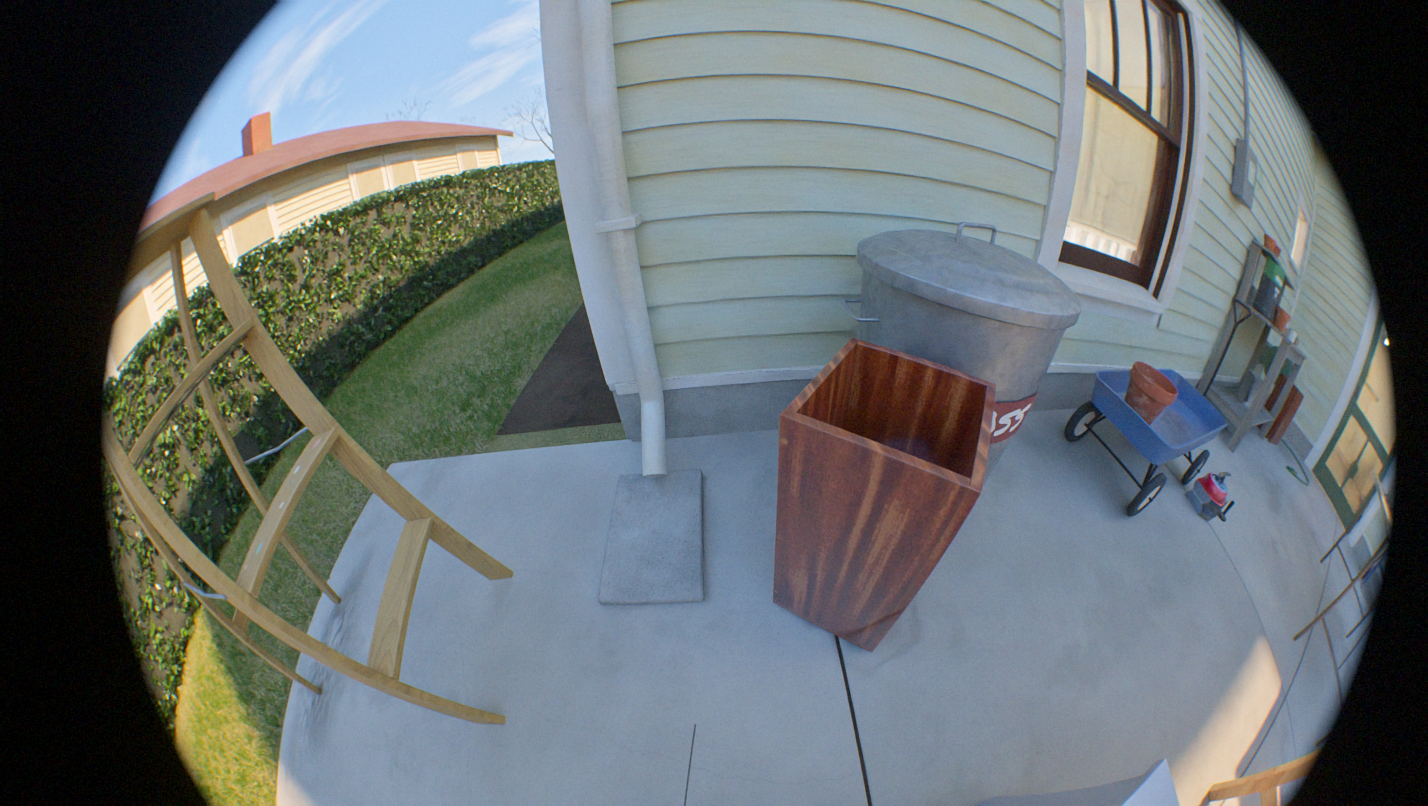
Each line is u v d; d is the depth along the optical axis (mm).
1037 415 1318
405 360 2037
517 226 4753
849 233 872
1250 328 998
